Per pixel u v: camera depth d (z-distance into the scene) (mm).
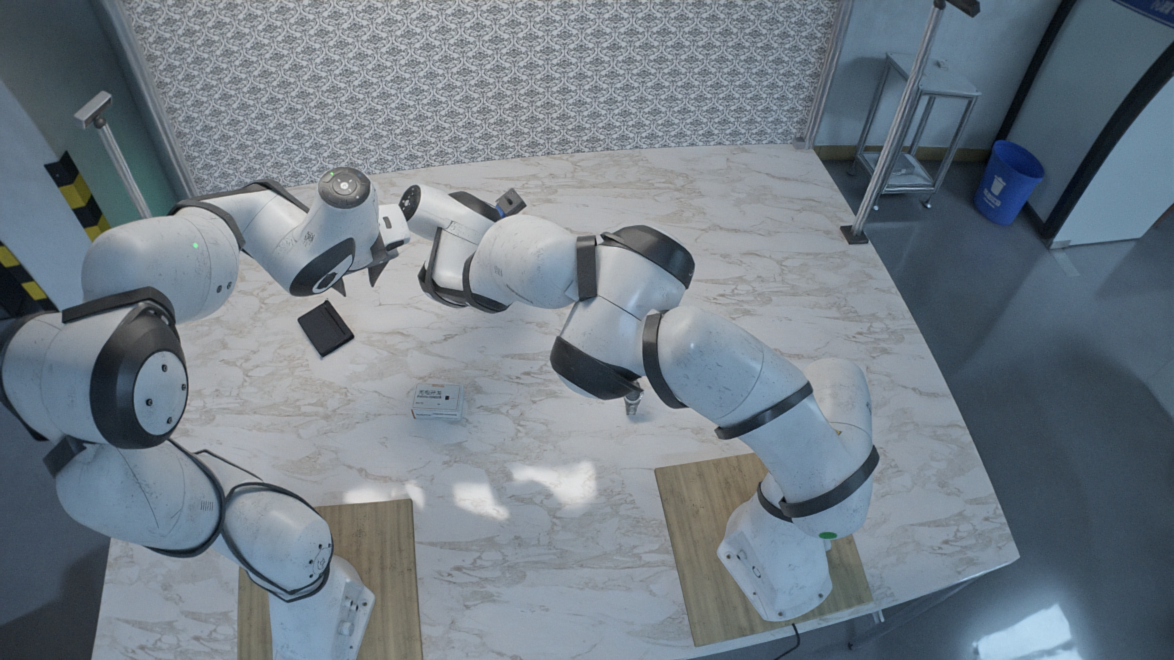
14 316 2417
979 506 1126
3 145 1560
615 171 1684
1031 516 1973
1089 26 2338
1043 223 2905
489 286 871
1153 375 2300
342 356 1310
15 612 1649
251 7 1207
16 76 1470
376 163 1639
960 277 2681
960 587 1209
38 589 1698
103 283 465
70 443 442
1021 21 2501
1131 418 2226
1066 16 2437
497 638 987
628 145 1732
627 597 1035
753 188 1664
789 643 1754
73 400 411
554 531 1103
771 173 1707
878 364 1332
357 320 1368
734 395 702
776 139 1780
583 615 1015
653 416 1246
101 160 1919
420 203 1034
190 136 1430
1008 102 2924
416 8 1313
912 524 1109
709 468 1164
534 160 1704
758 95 1648
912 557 1069
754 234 1557
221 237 593
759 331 1376
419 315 1380
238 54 1292
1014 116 2947
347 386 1267
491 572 1055
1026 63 2712
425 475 1159
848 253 1532
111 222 2002
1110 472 2070
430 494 1137
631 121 1669
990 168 2813
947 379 2337
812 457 733
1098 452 2127
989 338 2470
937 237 2835
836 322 1398
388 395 1258
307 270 786
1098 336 2505
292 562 671
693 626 991
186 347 1312
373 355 1314
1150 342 2497
